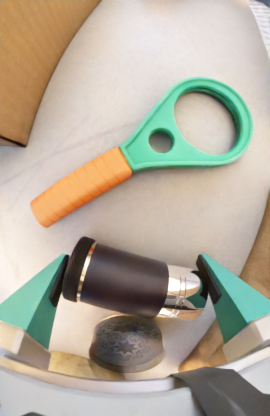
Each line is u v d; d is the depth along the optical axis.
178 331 0.109
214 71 0.090
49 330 0.054
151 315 0.070
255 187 0.101
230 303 0.059
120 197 0.095
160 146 0.094
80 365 0.095
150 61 0.087
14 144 0.076
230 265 0.105
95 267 0.067
